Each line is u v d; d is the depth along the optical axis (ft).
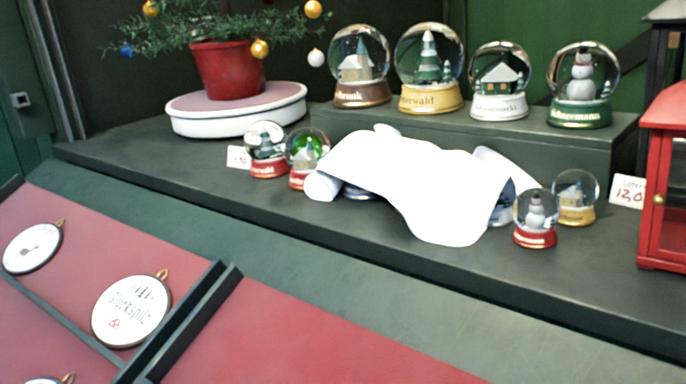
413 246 1.778
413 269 1.760
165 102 4.207
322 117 2.798
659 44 1.739
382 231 1.903
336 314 1.715
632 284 1.460
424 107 2.451
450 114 2.433
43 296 2.347
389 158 1.989
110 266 2.317
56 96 3.451
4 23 3.269
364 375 1.492
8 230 2.911
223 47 3.201
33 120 3.484
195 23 3.126
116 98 3.903
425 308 1.606
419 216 1.846
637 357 1.287
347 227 1.960
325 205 2.169
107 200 2.796
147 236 2.372
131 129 3.749
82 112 3.673
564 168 2.041
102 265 2.344
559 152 2.033
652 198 1.395
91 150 3.322
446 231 1.847
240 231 2.198
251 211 2.263
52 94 3.448
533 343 1.407
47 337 2.136
